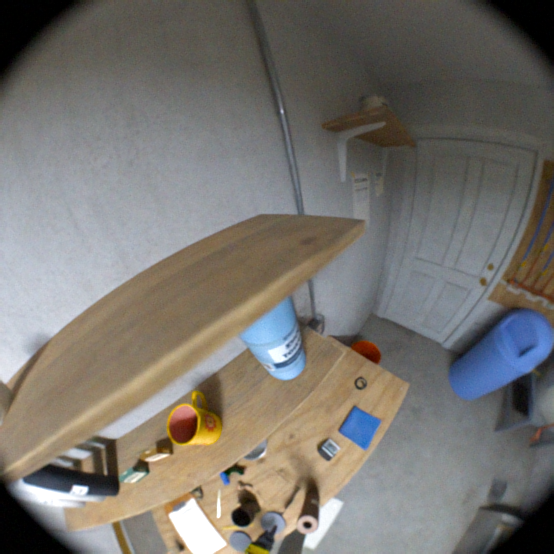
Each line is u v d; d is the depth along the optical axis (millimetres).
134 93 86
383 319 1772
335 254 135
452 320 1038
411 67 260
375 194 749
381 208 891
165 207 201
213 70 131
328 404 587
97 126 79
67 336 92
